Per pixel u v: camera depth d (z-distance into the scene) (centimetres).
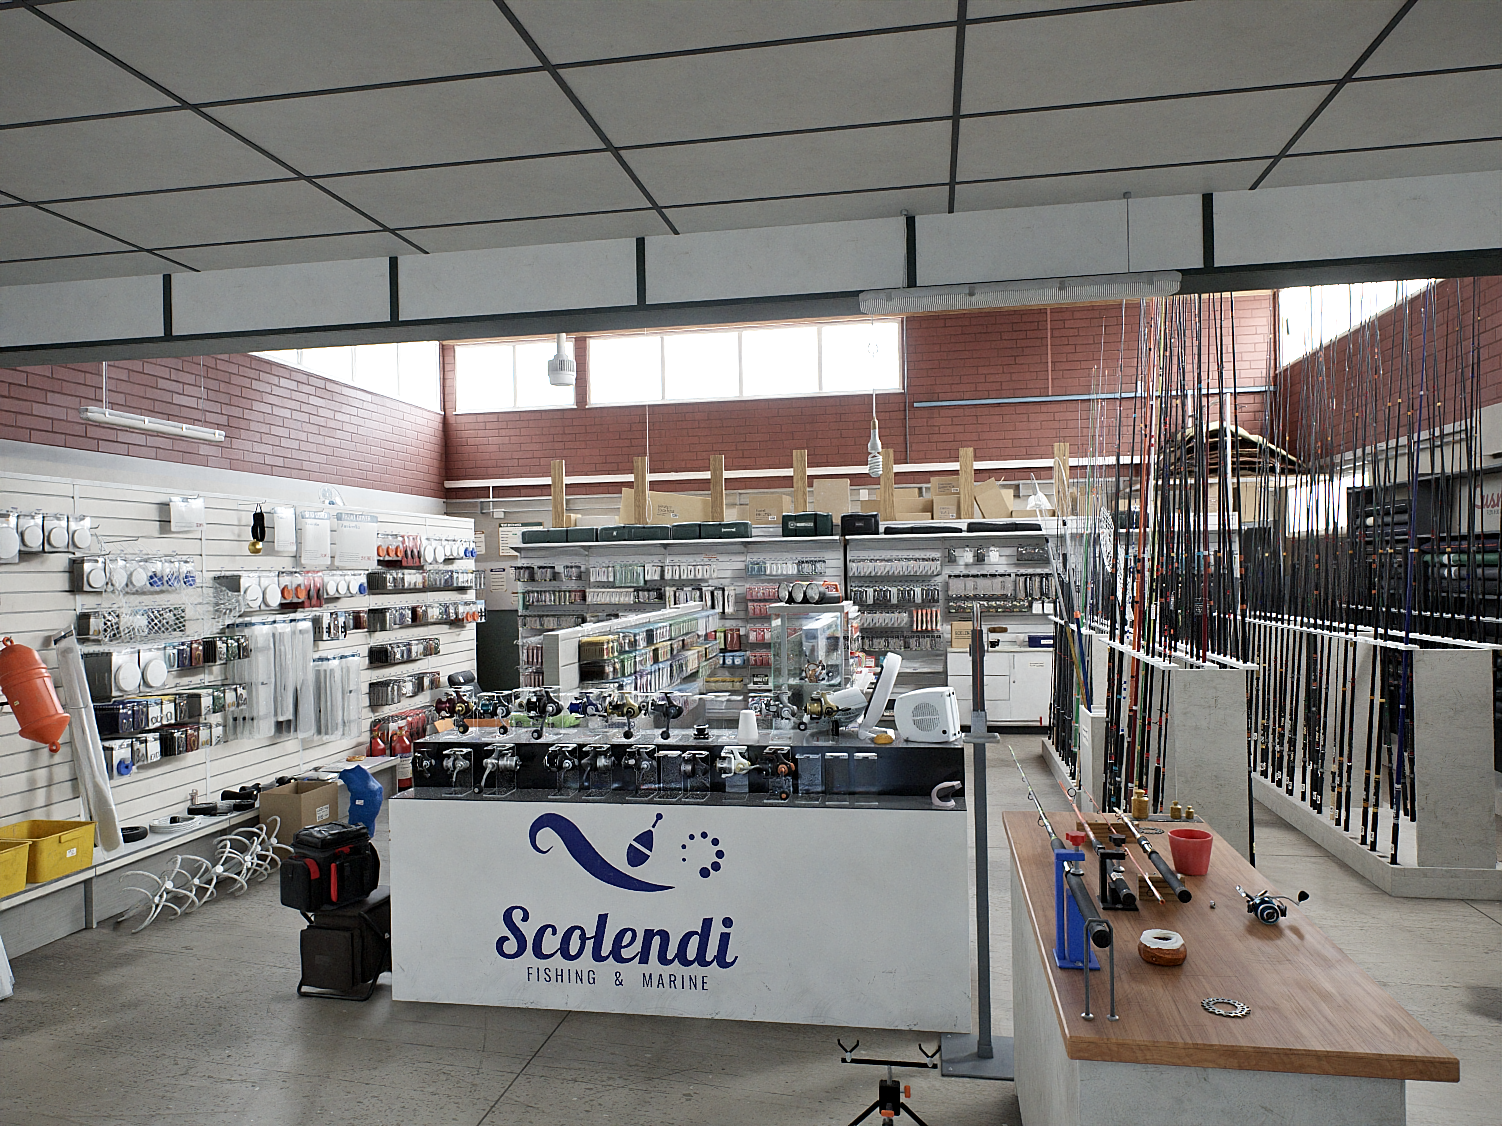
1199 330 476.8
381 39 283.7
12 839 470.2
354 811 647.9
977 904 347.3
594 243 459.1
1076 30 286.1
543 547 1133.9
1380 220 403.3
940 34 286.8
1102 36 289.7
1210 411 1182.9
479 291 468.6
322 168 372.4
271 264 485.1
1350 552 580.7
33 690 475.1
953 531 1034.8
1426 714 503.7
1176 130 353.9
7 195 391.4
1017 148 366.6
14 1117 322.0
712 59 298.4
